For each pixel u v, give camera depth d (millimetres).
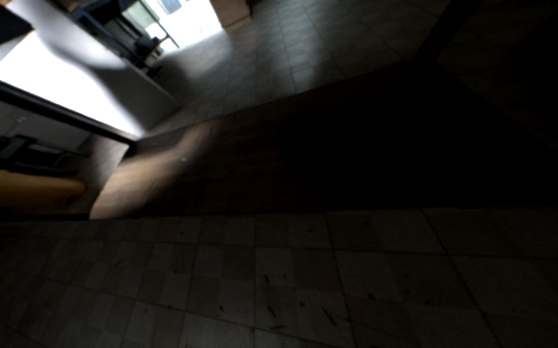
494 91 485
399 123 302
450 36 357
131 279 615
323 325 362
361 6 1056
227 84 1192
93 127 695
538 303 280
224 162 493
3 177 857
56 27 692
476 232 350
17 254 1036
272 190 381
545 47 496
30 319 701
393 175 302
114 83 945
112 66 882
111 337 527
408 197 276
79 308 635
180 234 640
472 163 268
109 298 608
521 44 498
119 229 793
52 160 1372
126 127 1184
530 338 266
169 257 604
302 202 339
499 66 518
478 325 290
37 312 707
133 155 747
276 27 1426
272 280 443
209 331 436
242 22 1835
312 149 342
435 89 361
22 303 774
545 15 550
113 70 897
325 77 814
